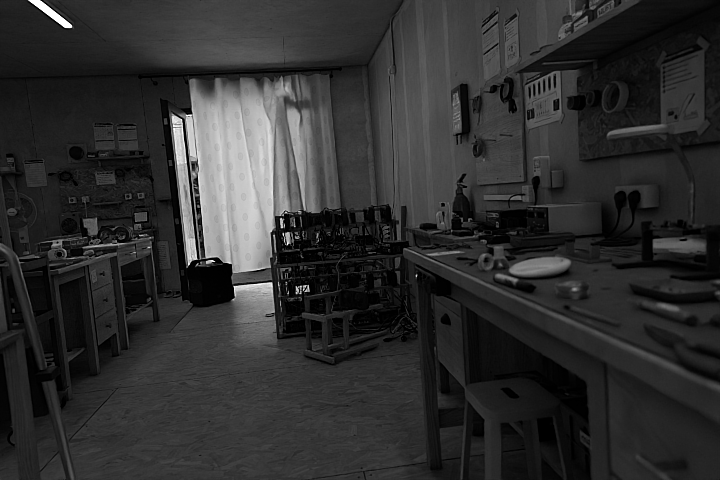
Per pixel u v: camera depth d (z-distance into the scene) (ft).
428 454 6.049
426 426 6.020
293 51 17.831
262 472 6.273
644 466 1.894
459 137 10.321
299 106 19.352
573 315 2.482
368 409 7.831
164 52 16.930
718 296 2.518
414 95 13.576
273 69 20.002
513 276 3.568
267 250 19.429
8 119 18.959
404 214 15.715
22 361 4.330
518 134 7.582
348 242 14.957
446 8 10.466
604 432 2.376
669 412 1.946
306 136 19.622
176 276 20.158
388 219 12.577
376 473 6.050
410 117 14.211
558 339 2.783
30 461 4.357
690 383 1.688
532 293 3.028
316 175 20.052
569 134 6.323
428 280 4.677
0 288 4.267
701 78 4.217
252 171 19.205
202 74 19.019
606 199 5.698
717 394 1.585
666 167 4.771
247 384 9.305
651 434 2.060
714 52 4.085
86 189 19.410
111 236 12.999
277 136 18.208
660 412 1.995
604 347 2.140
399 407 7.819
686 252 3.882
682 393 1.728
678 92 4.464
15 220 18.156
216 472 6.363
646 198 4.881
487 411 3.994
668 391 1.792
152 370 10.562
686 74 4.365
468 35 9.382
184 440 7.297
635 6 3.922
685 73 4.374
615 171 5.503
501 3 7.919
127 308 13.974
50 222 19.416
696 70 4.260
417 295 5.881
